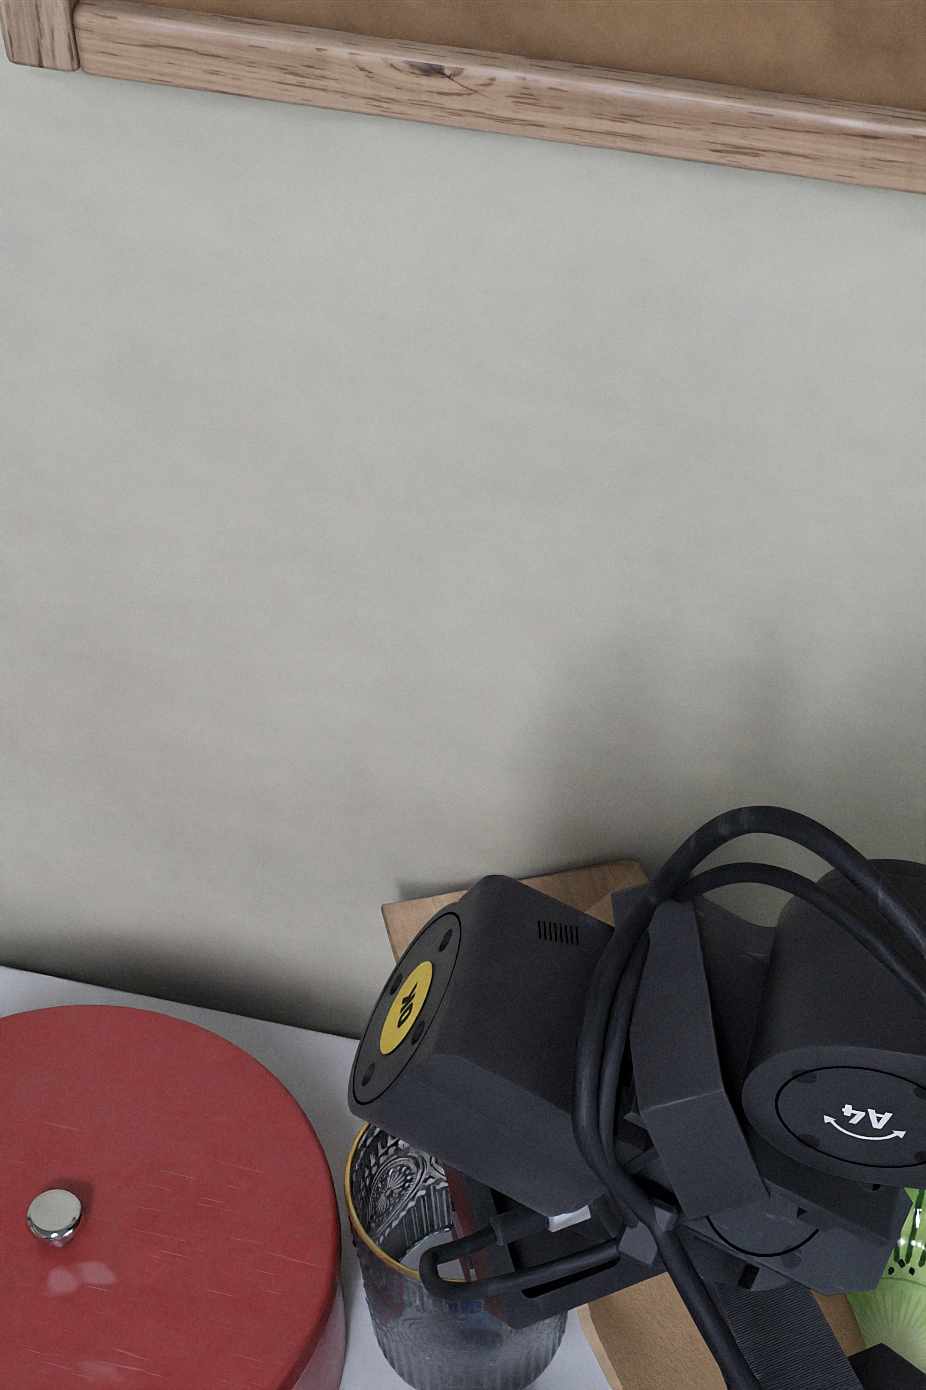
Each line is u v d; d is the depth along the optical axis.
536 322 0.820
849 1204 0.665
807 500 0.848
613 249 0.790
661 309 0.803
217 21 0.739
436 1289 0.687
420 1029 0.676
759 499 0.853
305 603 0.949
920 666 0.892
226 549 0.938
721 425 0.833
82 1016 1.042
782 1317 0.713
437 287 0.819
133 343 0.872
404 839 1.042
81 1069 1.026
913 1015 0.624
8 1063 1.029
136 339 0.870
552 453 0.861
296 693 0.990
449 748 0.991
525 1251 0.790
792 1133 0.653
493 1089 0.659
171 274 0.844
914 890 0.645
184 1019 1.143
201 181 0.811
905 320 0.782
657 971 0.672
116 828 1.088
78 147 0.814
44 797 1.084
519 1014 0.666
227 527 0.929
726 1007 0.677
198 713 1.015
